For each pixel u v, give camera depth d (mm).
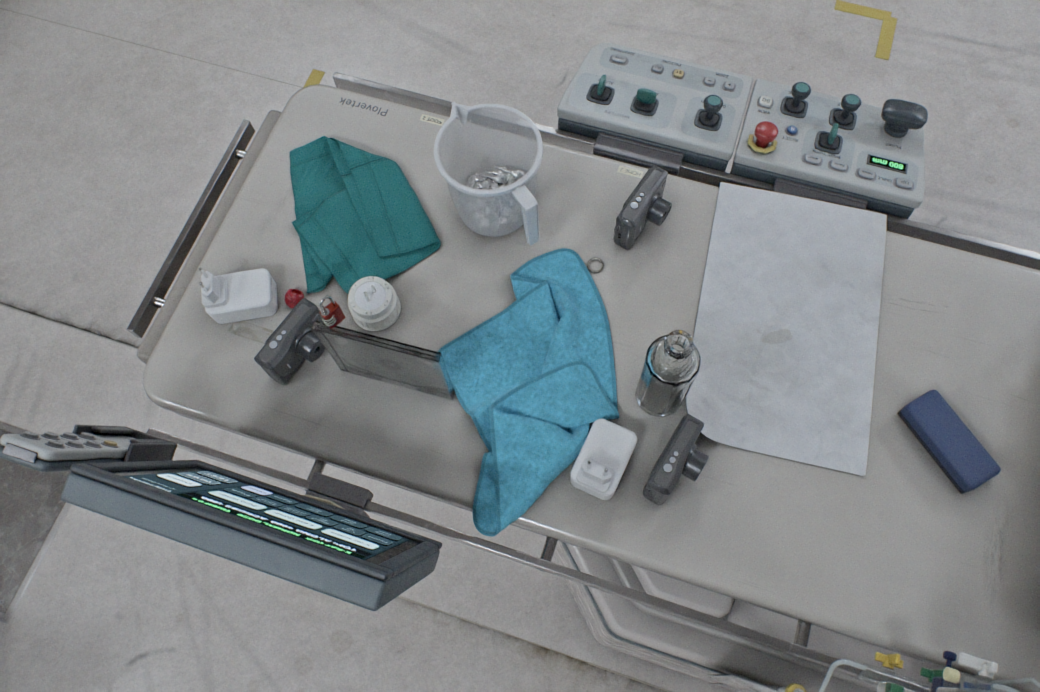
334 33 2179
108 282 1910
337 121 1088
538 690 1556
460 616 1611
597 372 942
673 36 2148
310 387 946
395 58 2142
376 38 2169
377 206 1024
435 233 1008
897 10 2163
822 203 1024
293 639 1601
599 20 2174
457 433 921
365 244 1011
